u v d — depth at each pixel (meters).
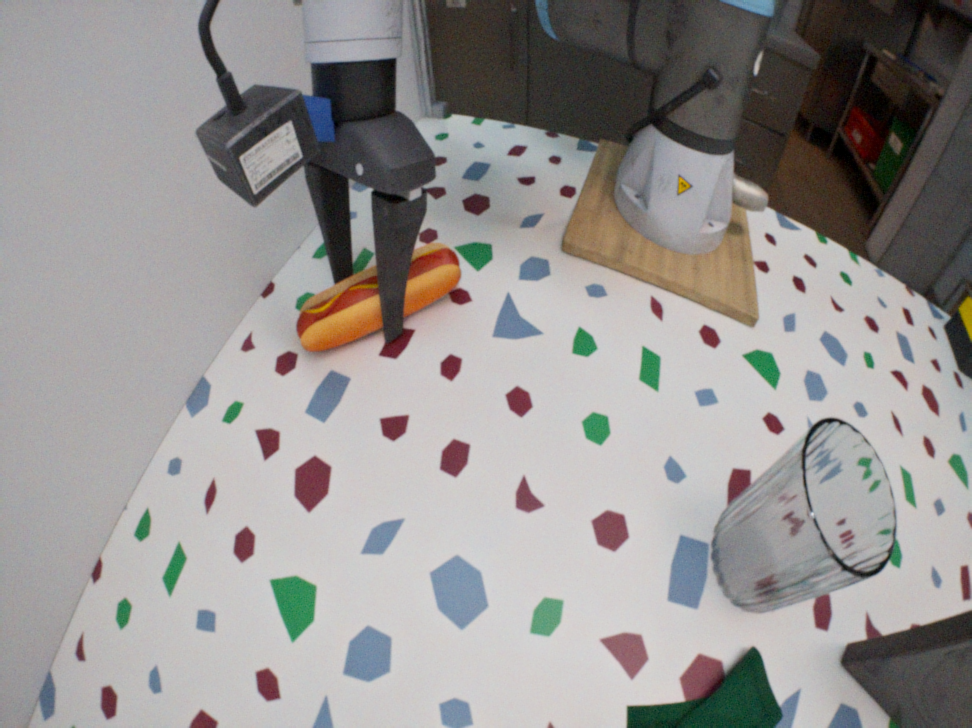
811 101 1.961
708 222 0.305
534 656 0.183
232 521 0.226
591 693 0.170
